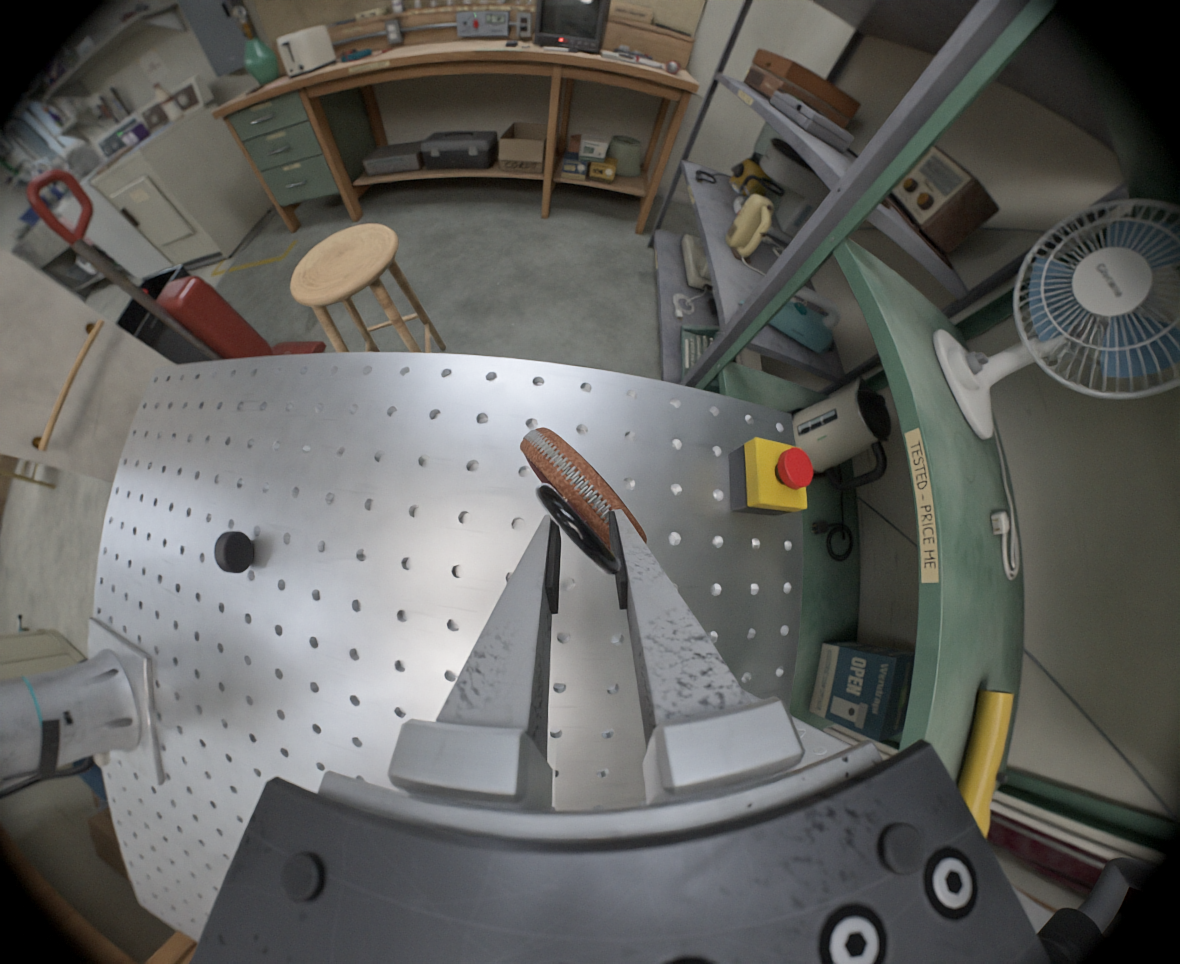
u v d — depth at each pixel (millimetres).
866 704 392
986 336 296
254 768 175
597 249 1395
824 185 573
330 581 250
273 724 198
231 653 205
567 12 418
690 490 324
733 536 320
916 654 187
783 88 378
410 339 749
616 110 1066
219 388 263
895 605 505
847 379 689
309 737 204
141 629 170
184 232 732
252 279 1089
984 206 177
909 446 232
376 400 296
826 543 617
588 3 383
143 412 227
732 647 294
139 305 469
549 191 1235
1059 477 185
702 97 905
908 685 363
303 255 1168
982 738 129
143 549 195
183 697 170
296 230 1204
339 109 700
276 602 232
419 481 286
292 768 188
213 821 129
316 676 224
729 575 310
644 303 1339
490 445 304
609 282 1342
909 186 269
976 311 289
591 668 272
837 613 585
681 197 1609
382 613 253
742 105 891
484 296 1228
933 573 190
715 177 912
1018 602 212
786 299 434
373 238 521
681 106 727
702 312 1217
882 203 272
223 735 174
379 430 290
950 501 203
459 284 1228
